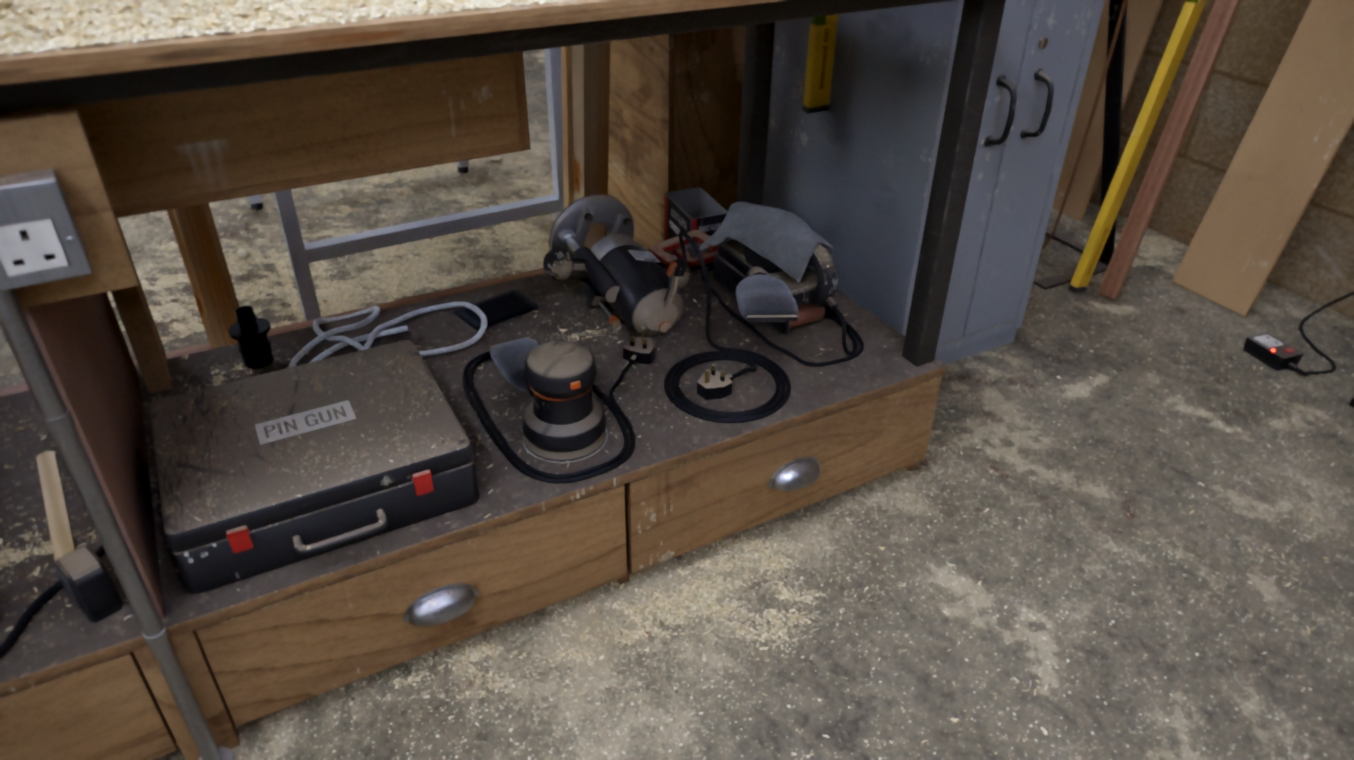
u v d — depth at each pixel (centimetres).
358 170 109.0
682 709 124.8
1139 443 175.9
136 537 102.6
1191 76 202.3
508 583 128.4
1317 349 204.4
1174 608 141.4
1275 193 209.8
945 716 124.6
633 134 227.8
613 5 88.8
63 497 122.0
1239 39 224.0
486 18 83.5
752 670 130.3
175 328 204.6
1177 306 221.4
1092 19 166.2
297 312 211.5
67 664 100.8
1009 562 148.9
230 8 79.7
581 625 136.6
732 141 221.2
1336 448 175.7
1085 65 171.4
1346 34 196.1
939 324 150.0
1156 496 163.1
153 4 82.8
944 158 134.5
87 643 102.6
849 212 188.8
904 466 162.4
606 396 144.3
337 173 108.0
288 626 113.3
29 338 80.6
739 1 95.2
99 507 91.1
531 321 163.1
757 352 155.8
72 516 119.6
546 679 128.5
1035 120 172.2
